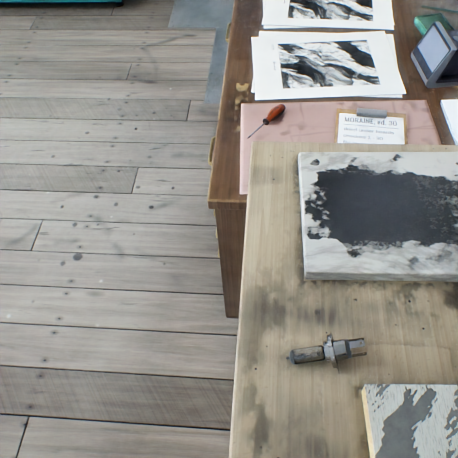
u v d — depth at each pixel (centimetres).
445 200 70.0
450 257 64.3
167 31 259.7
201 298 163.2
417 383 56.7
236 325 156.8
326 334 60.9
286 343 60.4
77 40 258.6
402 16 145.6
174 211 186.1
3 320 161.7
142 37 257.5
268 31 143.9
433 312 61.9
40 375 149.9
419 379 57.0
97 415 141.9
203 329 156.5
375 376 57.4
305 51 136.8
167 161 202.1
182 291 165.1
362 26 142.8
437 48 122.1
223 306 161.1
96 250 176.9
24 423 141.5
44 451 136.7
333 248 66.0
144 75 237.7
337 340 57.1
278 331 61.4
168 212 185.9
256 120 121.0
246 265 67.4
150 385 146.4
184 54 246.6
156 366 149.9
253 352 59.9
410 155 75.6
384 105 122.2
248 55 137.5
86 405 143.8
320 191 72.1
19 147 211.3
